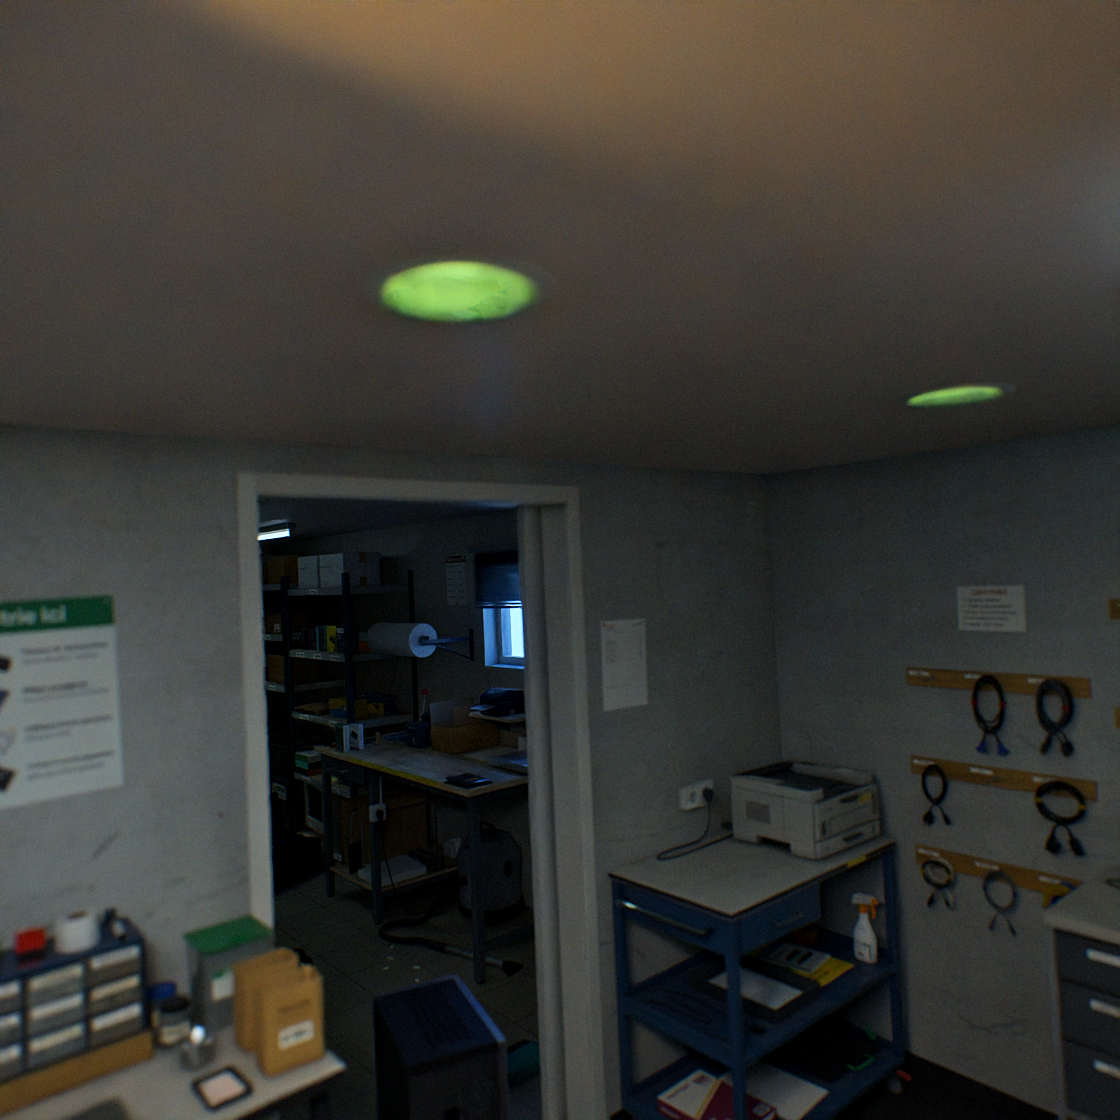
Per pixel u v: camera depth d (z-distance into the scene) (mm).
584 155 757
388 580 5888
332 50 595
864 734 3207
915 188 858
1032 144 779
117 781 1916
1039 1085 2783
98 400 1637
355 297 1106
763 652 3439
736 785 3067
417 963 4157
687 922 2598
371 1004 3780
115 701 1920
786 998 2782
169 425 1912
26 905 1803
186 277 1012
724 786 3253
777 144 754
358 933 4542
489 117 688
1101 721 2616
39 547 1840
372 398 1717
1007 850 2832
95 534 1909
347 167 761
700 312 1236
